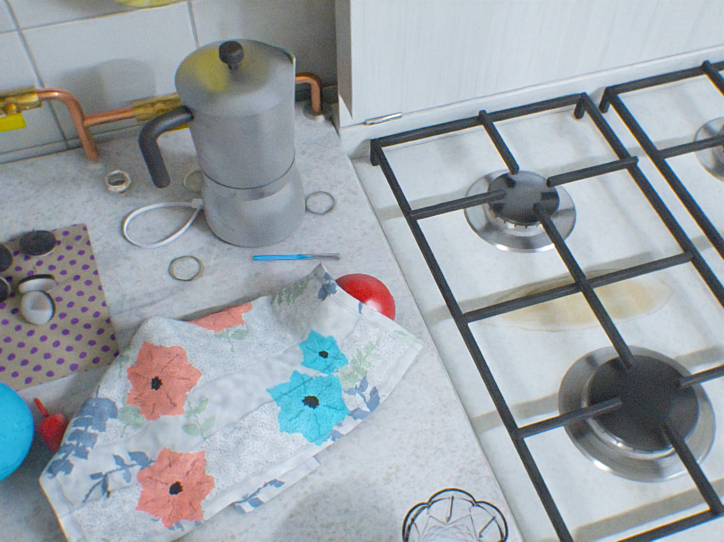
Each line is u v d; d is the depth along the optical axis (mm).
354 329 695
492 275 854
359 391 700
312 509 661
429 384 726
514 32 864
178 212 826
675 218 903
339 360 711
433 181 923
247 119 656
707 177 938
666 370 770
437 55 855
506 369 793
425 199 908
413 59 849
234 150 687
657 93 1013
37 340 738
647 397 752
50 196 832
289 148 727
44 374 720
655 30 931
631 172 900
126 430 669
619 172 939
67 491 625
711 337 819
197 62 672
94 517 621
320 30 862
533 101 959
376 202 904
